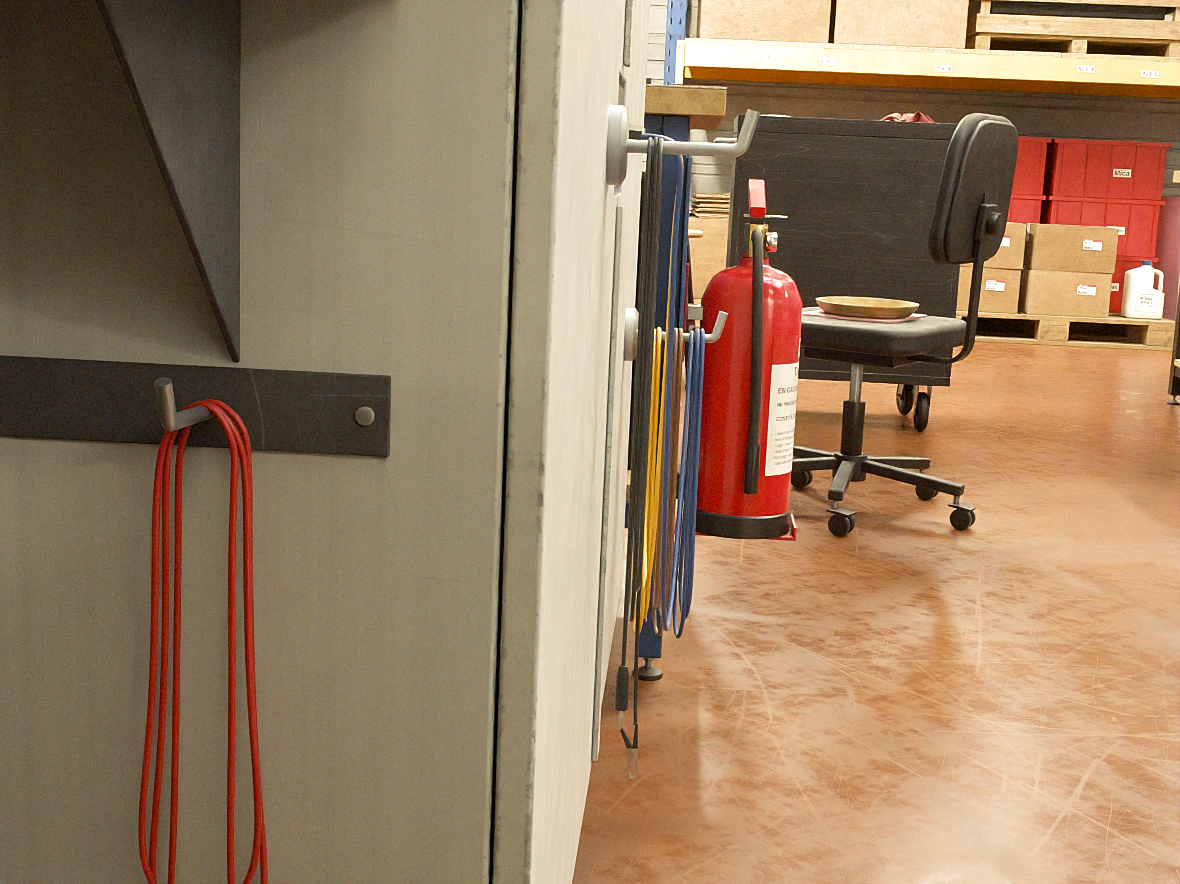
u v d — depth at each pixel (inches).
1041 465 171.23
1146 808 77.87
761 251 83.54
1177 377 223.21
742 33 291.67
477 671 30.41
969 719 89.59
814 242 184.81
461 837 31.05
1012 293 298.70
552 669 34.29
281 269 29.25
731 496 86.37
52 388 29.78
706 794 77.19
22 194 29.31
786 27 291.25
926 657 100.82
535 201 28.85
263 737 30.94
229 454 29.95
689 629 104.65
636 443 46.68
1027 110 331.43
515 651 30.42
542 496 29.86
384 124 28.66
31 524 30.45
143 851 30.25
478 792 30.86
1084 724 89.60
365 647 30.47
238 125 28.67
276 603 30.43
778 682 94.60
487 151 28.63
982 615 111.13
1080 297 298.08
